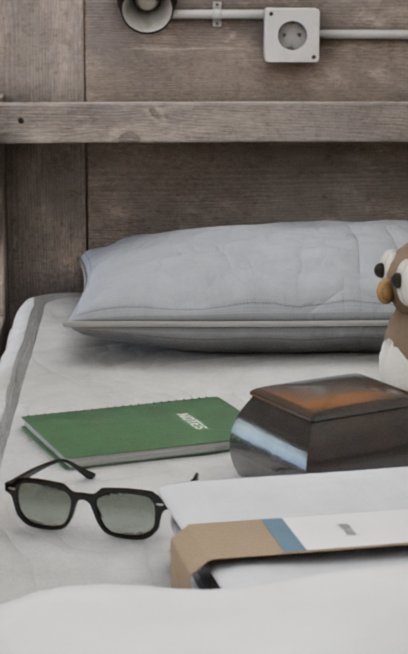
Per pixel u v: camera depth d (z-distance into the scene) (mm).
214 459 1556
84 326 1888
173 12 2261
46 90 2294
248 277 1925
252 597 832
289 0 2276
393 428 1431
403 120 2139
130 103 2125
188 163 2323
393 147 2326
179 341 1913
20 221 2334
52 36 2278
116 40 2281
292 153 2324
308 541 1131
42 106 2122
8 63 2284
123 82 2294
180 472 1516
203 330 1904
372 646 754
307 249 1986
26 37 2277
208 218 2341
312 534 1144
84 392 1790
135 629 789
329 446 1398
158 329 1900
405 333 1662
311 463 1389
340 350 1948
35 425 1621
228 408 1681
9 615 832
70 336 2063
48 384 1818
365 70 2300
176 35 2282
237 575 1089
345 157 2327
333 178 2333
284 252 1983
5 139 2130
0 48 2279
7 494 1455
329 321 1905
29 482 1358
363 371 1874
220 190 2333
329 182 2334
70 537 1353
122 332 1900
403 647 759
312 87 2303
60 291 2358
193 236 2081
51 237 2340
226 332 1906
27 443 1605
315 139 2141
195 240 2059
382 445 1423
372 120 2138
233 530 1154
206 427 1615
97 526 1376
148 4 2138
